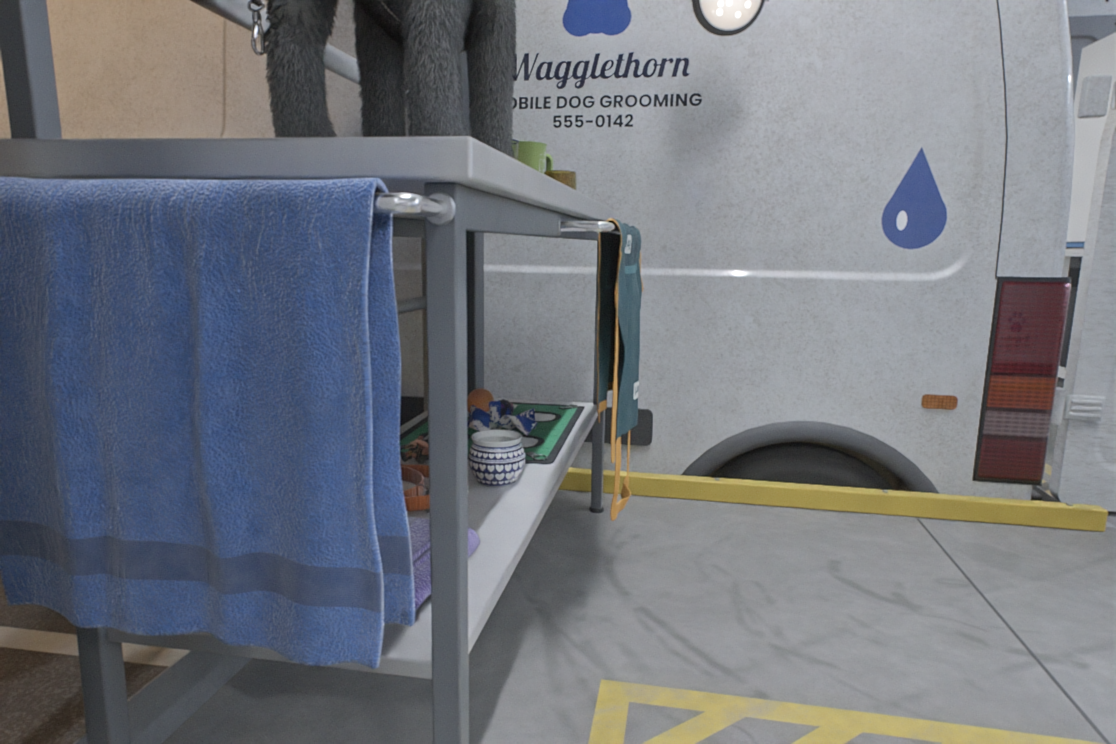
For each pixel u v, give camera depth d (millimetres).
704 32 1973
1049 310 1891
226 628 629
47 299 594
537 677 1206
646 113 2011
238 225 566
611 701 1146
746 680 1208
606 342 1343
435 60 767
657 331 2088
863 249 1963
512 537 1029
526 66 2062
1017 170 1855
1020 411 1945
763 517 1939
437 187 626
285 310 570
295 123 814
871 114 1910
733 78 1966
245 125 2210
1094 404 1947
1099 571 1652
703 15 1753
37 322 606
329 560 601
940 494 1968
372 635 607
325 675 1204
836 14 1912
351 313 566
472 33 992
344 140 614
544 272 2117
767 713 1124
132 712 966
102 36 2291
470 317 1968
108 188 585
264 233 564
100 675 784
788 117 1946
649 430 2128
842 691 1184
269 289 573
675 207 2031
